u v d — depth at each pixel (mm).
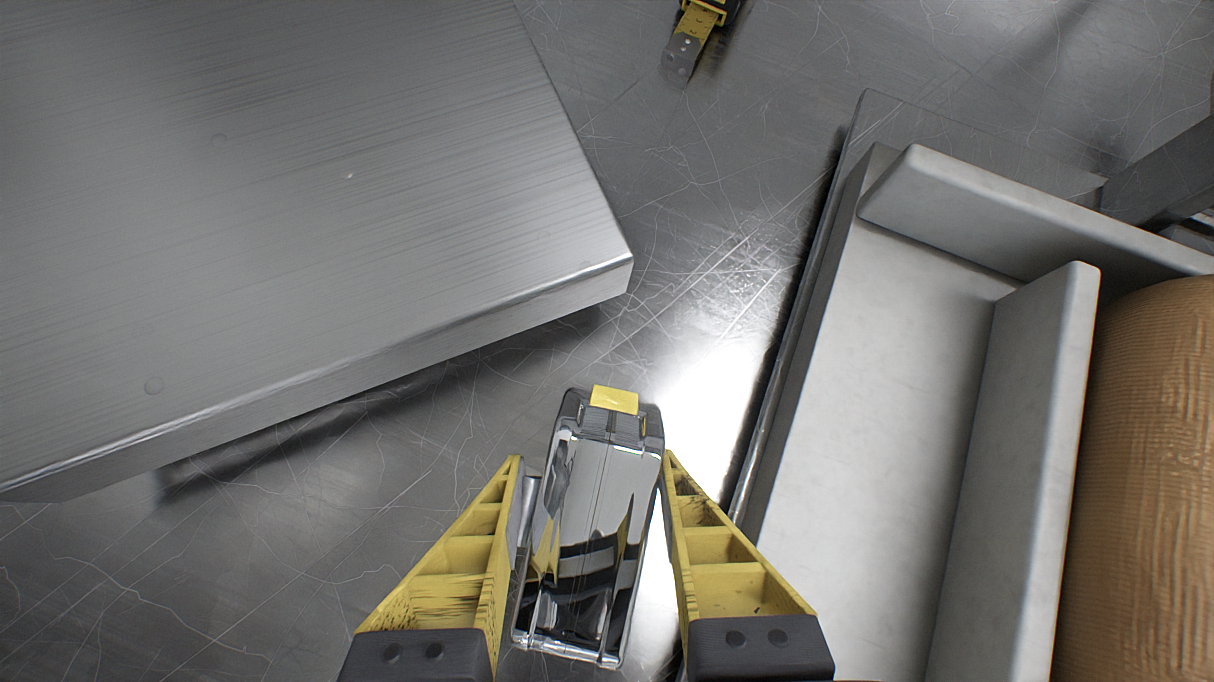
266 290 221
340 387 236
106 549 253
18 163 229
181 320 215
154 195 229
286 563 257
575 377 293
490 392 288
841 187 314
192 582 252
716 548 169
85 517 257
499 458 278
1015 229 244
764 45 368
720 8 355
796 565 227
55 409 202
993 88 373
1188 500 174
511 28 268
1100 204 325
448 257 231
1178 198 272
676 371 299
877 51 374
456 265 231
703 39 353
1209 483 173
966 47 381
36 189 226
